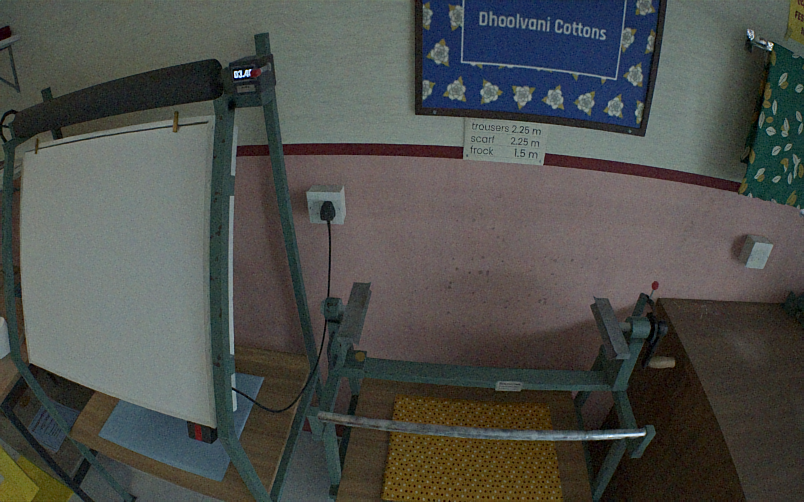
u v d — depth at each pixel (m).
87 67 0.894
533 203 0.960
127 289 0.777
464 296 1.151
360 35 0.803
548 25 0.720
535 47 0.751
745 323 0.913
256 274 1.224
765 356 0.798
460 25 0.754
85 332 0.811
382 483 1.019
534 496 0.951
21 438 1.274
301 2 0.774
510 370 0.949
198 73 0.660
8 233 0.812
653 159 0.836
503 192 0.958
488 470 1.029
